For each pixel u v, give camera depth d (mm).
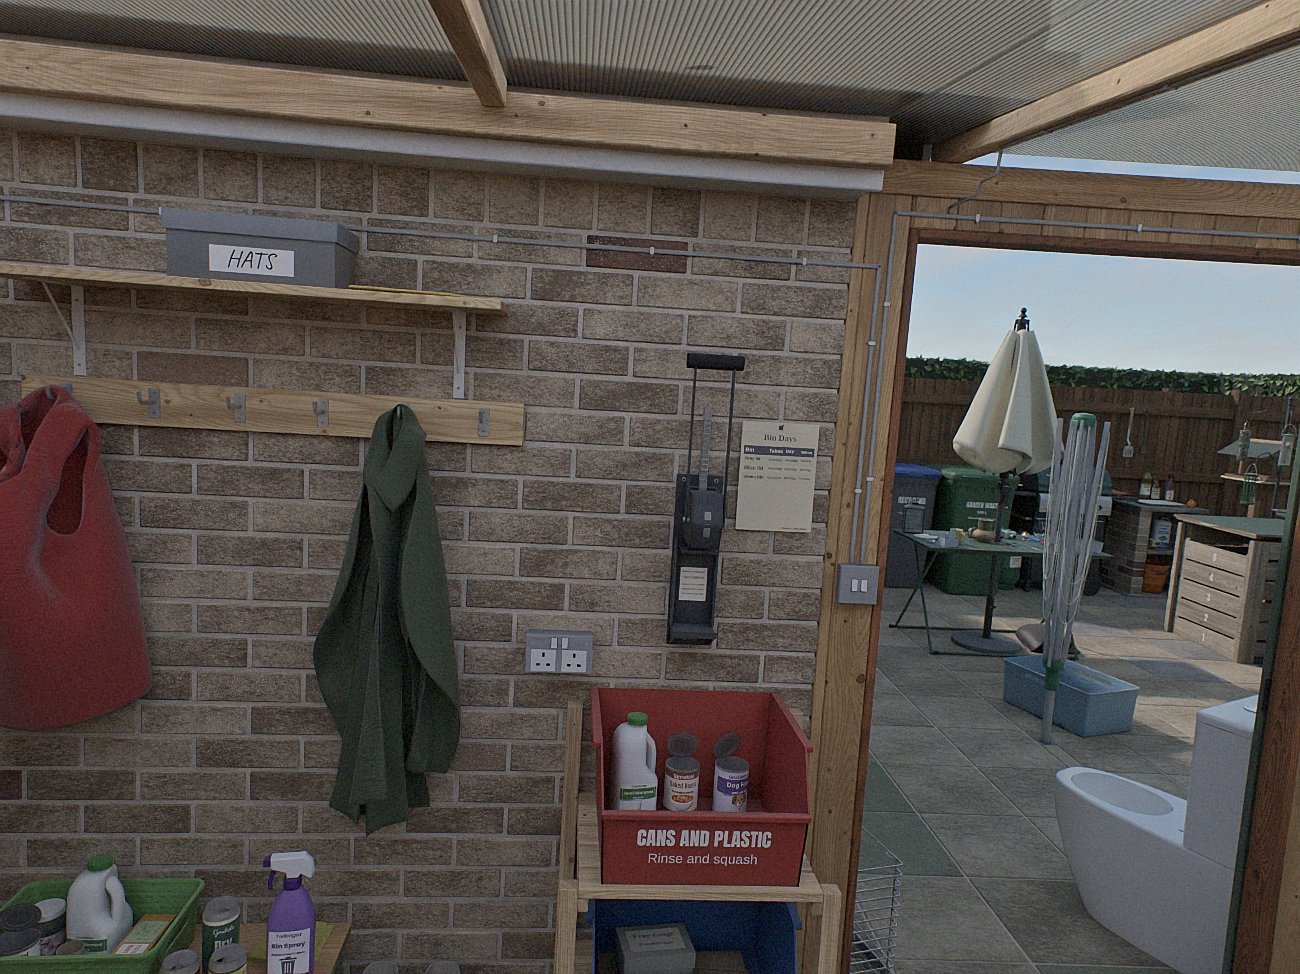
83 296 1895
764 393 2030
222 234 1706
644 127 1727
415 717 1973
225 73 1662
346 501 1998
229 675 2027
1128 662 6198
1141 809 3240
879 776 4149
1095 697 4753
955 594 7867
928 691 5340
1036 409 6106
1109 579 8553
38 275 1680
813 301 2010
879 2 1150
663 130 1731
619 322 1985
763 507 2056
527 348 1982
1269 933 2300
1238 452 7526
